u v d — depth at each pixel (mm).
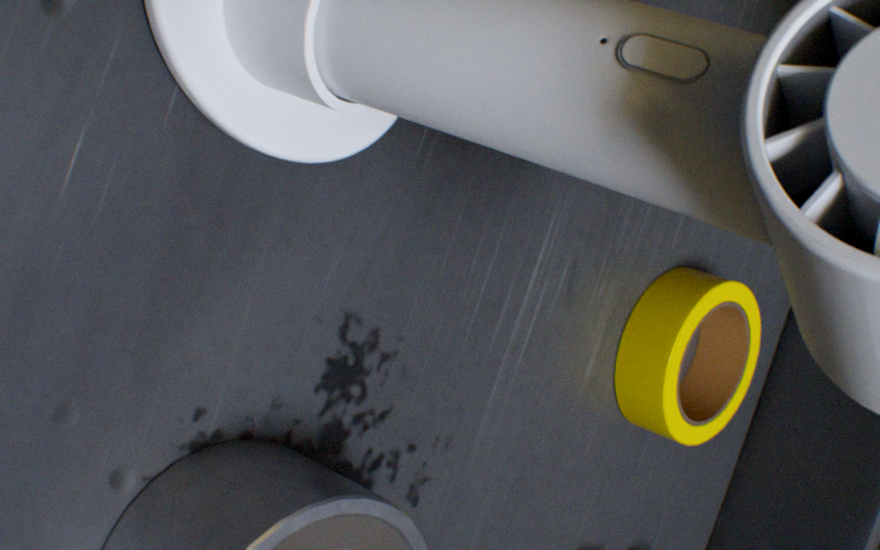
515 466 372
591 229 370
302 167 288
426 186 317
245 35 253
